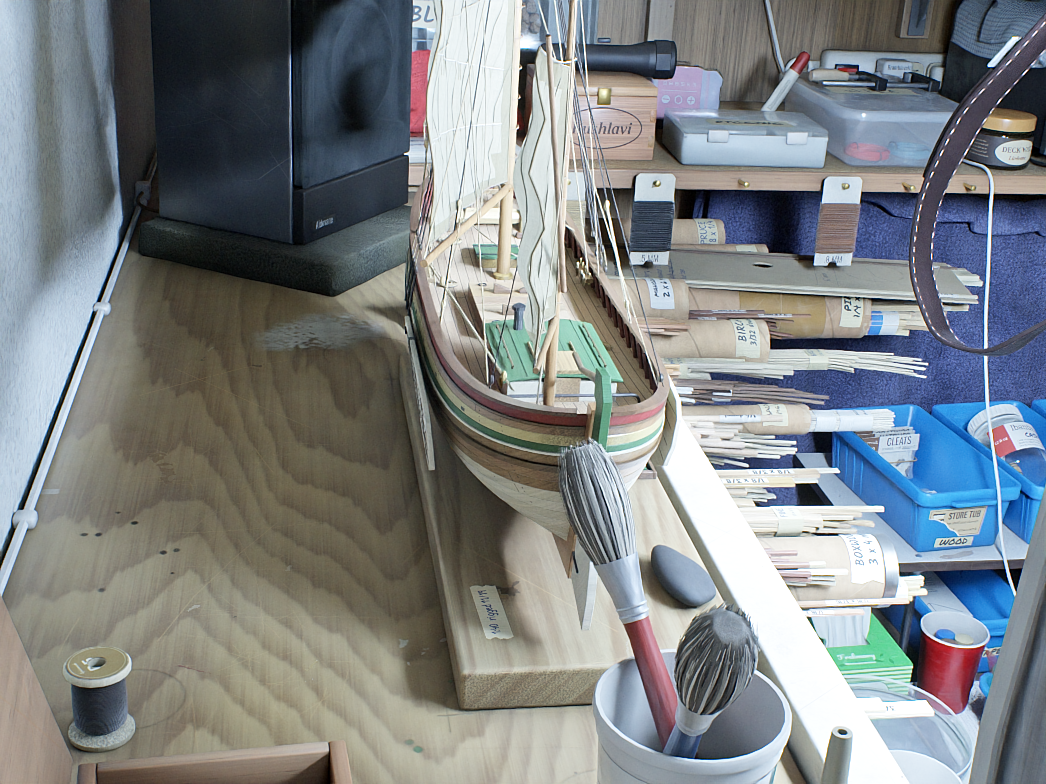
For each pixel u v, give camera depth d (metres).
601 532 0.530
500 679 0.645
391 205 1.307
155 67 1.201
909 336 1.920
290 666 0.675
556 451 0.640
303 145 1.162
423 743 0.626
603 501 0.529
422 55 1.575
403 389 0.969
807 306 1.536
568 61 0.577
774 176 1.520
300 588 0.742
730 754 0.554
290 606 0.725
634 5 1.819
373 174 1.267
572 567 0.668
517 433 0.646
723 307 1.521
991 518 1.671
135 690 0.651
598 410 0.607
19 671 0.524
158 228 1.229
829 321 1.544
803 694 0.647
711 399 1.380
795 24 1.861
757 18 1.850
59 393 0.944
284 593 0.736
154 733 0.622
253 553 0.773
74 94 1.020
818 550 1.014
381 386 1.001
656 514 0.794
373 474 0.871
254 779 0.577
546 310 0.618
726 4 1.837
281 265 1.184
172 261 1.236
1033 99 1.621
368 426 0.937
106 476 0.849
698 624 0.430
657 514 0.794
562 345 0.734
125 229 1.319
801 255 1.644
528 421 0.637
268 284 1.194
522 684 0.648
